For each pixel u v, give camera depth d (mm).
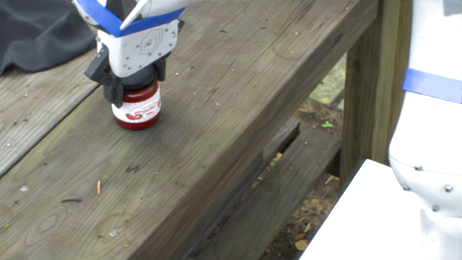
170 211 1282
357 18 1598
